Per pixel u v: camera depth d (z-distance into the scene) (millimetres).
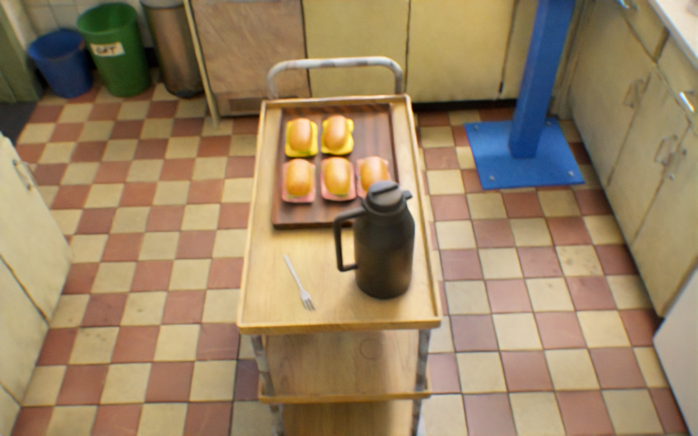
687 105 1790
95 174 2880
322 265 1404
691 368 1861
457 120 3017
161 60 3120
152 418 2046
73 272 2483
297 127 1648
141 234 2605
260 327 1276
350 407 1832
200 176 2831
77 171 2894
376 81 2852
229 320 2293
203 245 2548
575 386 2052
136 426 2030
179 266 2478
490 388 2062
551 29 2315
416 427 1652
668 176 1962
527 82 2525
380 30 2659
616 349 2138
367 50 2731
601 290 2306
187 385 2121
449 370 2113
